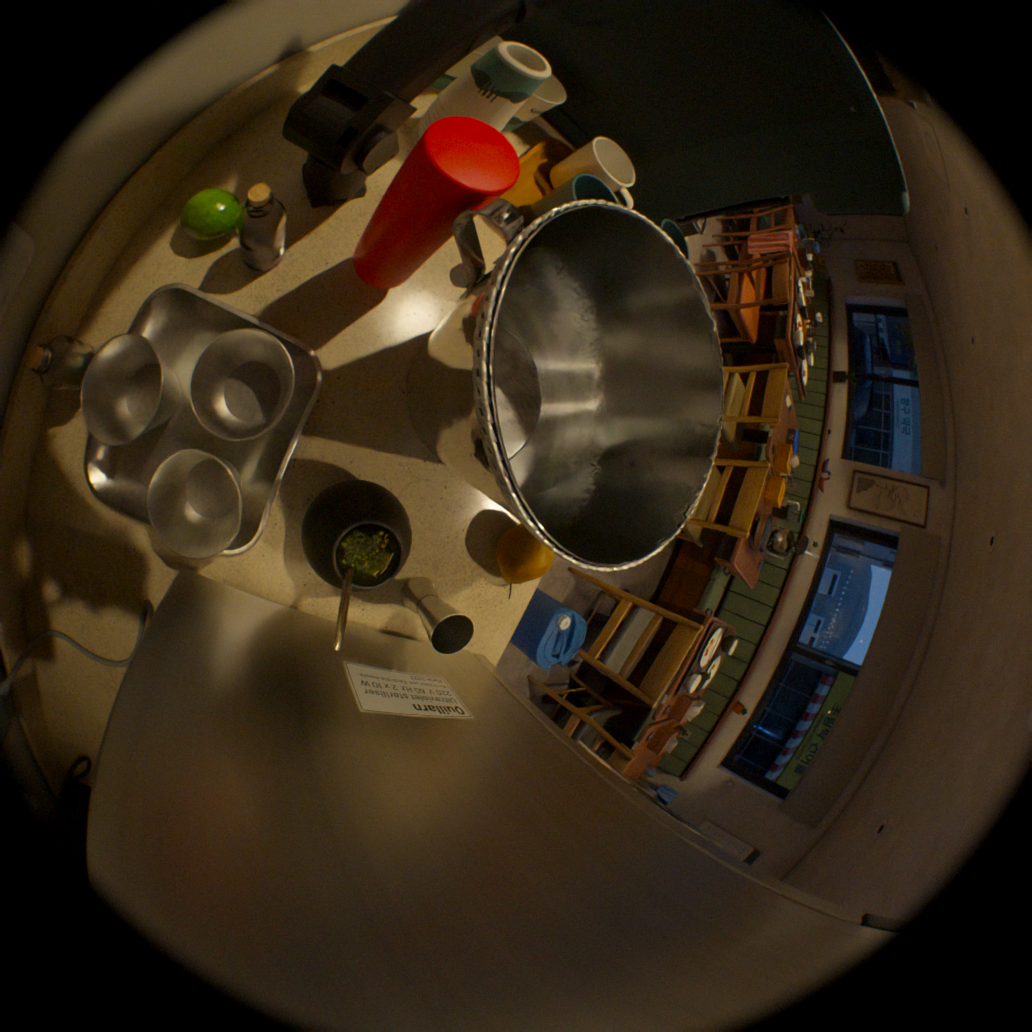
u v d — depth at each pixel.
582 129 0.290
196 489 0.199
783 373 1.417
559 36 0.140
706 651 1.537
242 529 0.236
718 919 0.066
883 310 1.945
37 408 0.077
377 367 0.287
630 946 0.056
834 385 2.218
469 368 0.147
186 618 0.155
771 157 0.200
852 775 1.031
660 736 1.451
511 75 0.134
